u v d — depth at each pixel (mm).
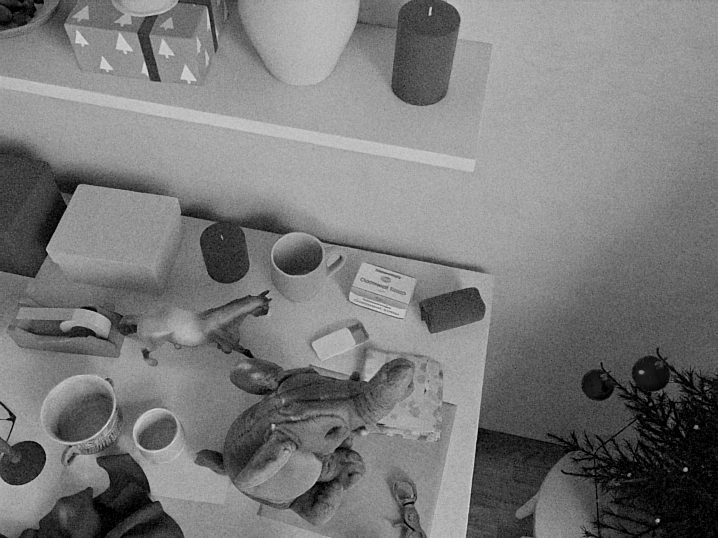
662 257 1016
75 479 900
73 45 692
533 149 892
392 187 1011
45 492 889
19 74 716
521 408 1545
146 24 675
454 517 891
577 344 1269
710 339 1166
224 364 999
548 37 752
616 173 897
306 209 1099
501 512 1619
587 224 990
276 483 781
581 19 726
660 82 769
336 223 1113
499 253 1090
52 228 1092
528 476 1669
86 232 1012
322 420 741
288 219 1132
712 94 768
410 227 1082
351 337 1019
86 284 1066
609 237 1004
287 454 742
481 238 1068
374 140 682
